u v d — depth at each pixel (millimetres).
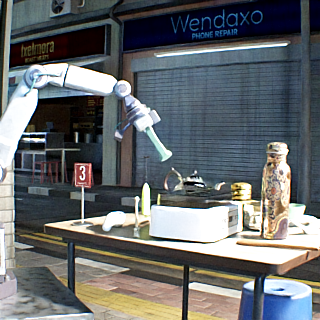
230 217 1466
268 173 1424
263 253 1246
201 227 1368
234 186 1683
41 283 1595
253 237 1467
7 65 3071
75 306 1379
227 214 1444
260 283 1214
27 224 6244
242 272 1227
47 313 1307
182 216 1390
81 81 1466
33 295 1460
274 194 1416
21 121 1444
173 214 1402
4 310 1306
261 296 1216
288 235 1498
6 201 3043
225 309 3161
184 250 1287
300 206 1744
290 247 1291
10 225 3071
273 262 1147
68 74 1457
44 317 1277
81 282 3734
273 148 1427
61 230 1563
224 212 1424
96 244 1522
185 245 1343
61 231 1563
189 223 1380
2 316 1257
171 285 3725
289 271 4117
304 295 1898
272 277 3941
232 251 1271
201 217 1368
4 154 1438
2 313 1280
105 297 3387
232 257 1206
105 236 1453
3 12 3059
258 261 1163
